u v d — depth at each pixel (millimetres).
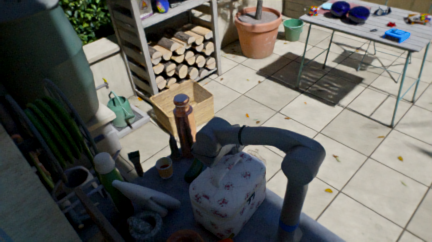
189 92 2875
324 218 1947
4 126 2111
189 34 2936
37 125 1030
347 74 3134
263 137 627
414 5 3747
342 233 1865
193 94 2908
